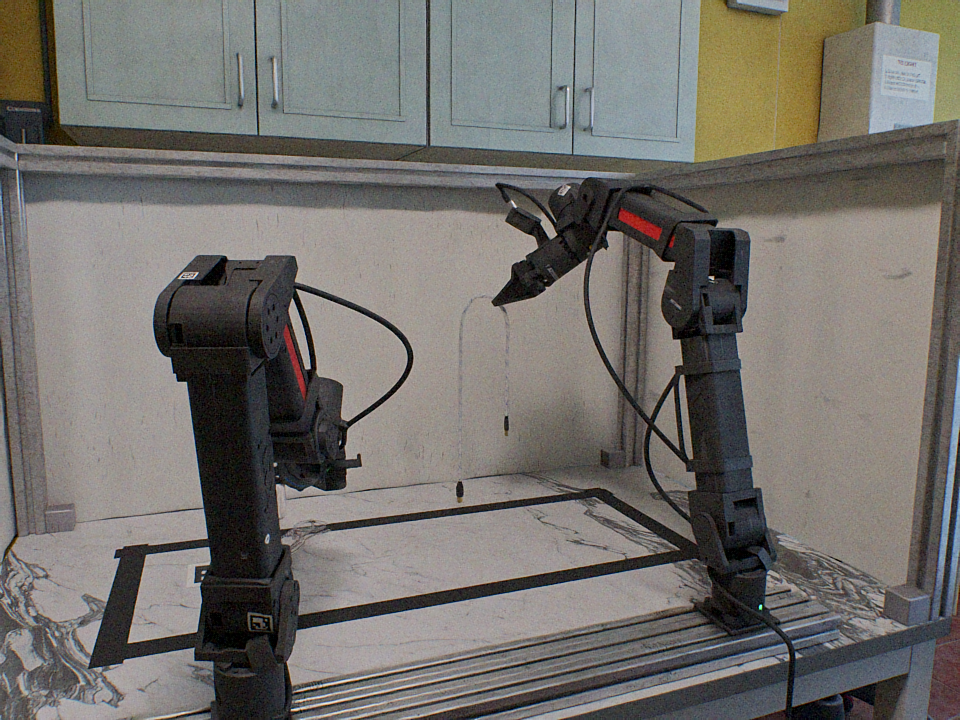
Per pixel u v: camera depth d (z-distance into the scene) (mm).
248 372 553
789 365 1151
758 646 811
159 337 551
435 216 1364
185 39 1528
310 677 771
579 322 1506
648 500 1333
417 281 1369
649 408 1521
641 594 965
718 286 848
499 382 1460
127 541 1128
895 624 884
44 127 1670
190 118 1552
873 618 899
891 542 985
